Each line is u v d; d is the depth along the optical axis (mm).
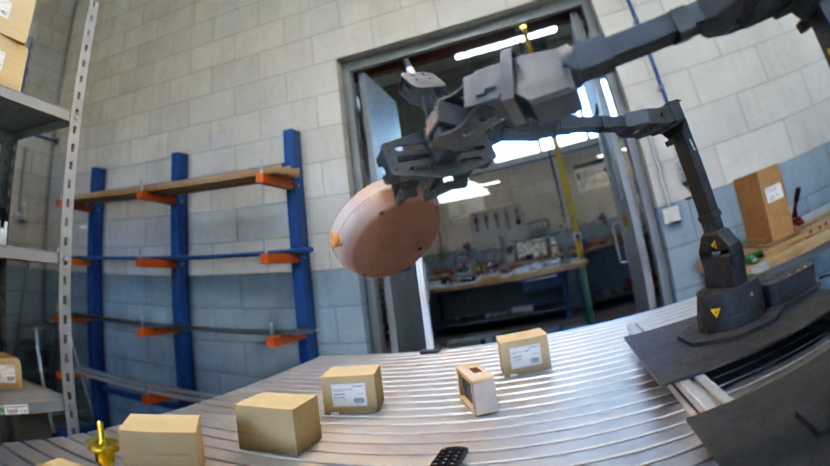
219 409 799
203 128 3016
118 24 3897
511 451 469
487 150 558
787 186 1510
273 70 2973
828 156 1445
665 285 1673
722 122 1778
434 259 6737
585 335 1036
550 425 526
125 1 3989
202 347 2350
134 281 2731
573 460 390
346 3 2954
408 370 1061
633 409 482
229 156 2839
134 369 2442
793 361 356
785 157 1565
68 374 839
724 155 1718
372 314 2177
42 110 1055
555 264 3903
